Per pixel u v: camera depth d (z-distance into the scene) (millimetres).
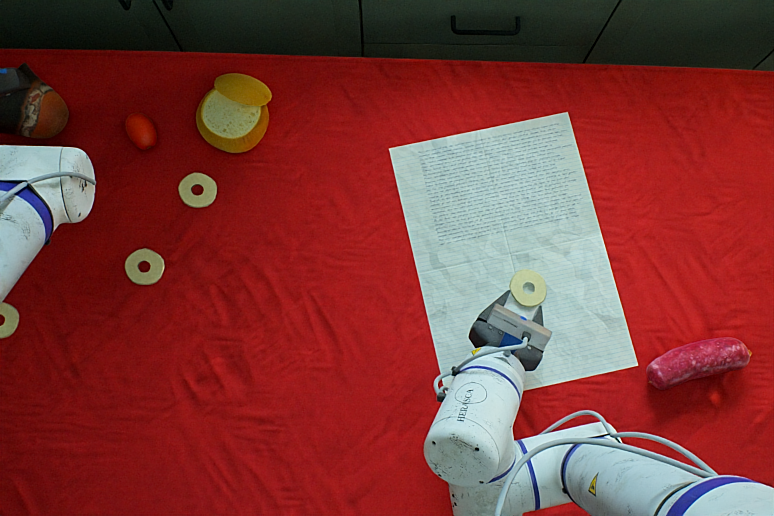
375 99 1371
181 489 1240
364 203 1335
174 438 1255
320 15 1521
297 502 1239
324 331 1292
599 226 1334
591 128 1367
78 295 1296
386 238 1324
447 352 1288
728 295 1314
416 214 1332
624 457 860
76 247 1312
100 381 1270
